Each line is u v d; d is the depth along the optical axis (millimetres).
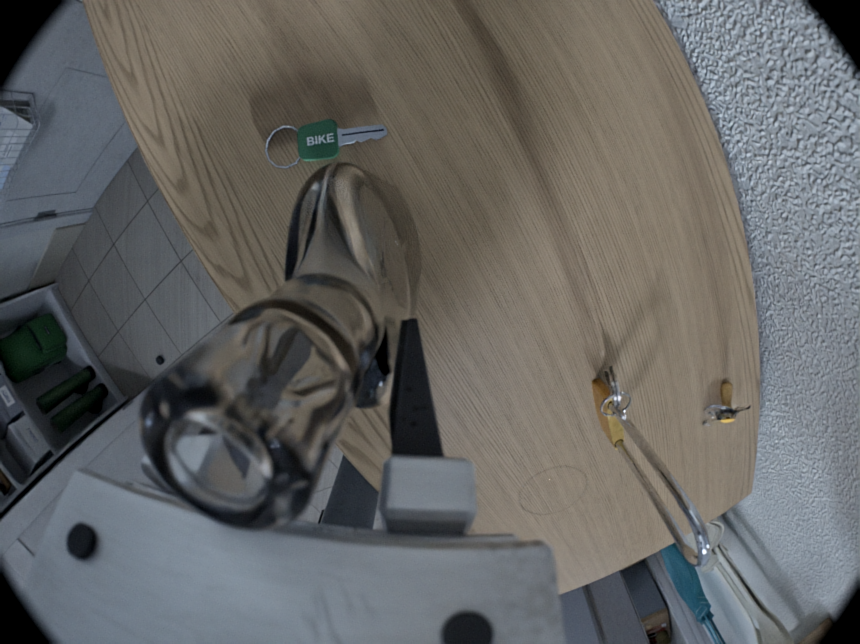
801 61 79
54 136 548
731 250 192
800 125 104
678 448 255
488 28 149
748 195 178
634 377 227
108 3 117
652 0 133
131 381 1339
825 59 65
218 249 195
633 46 148
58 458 928
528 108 167
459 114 169
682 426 246
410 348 85
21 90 326
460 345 218
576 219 189
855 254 103
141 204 1042
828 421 160
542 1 141
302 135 169
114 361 1300
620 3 137
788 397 210
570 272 201
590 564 317
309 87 162
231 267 200
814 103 87
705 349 220
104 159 846
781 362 209
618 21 142
